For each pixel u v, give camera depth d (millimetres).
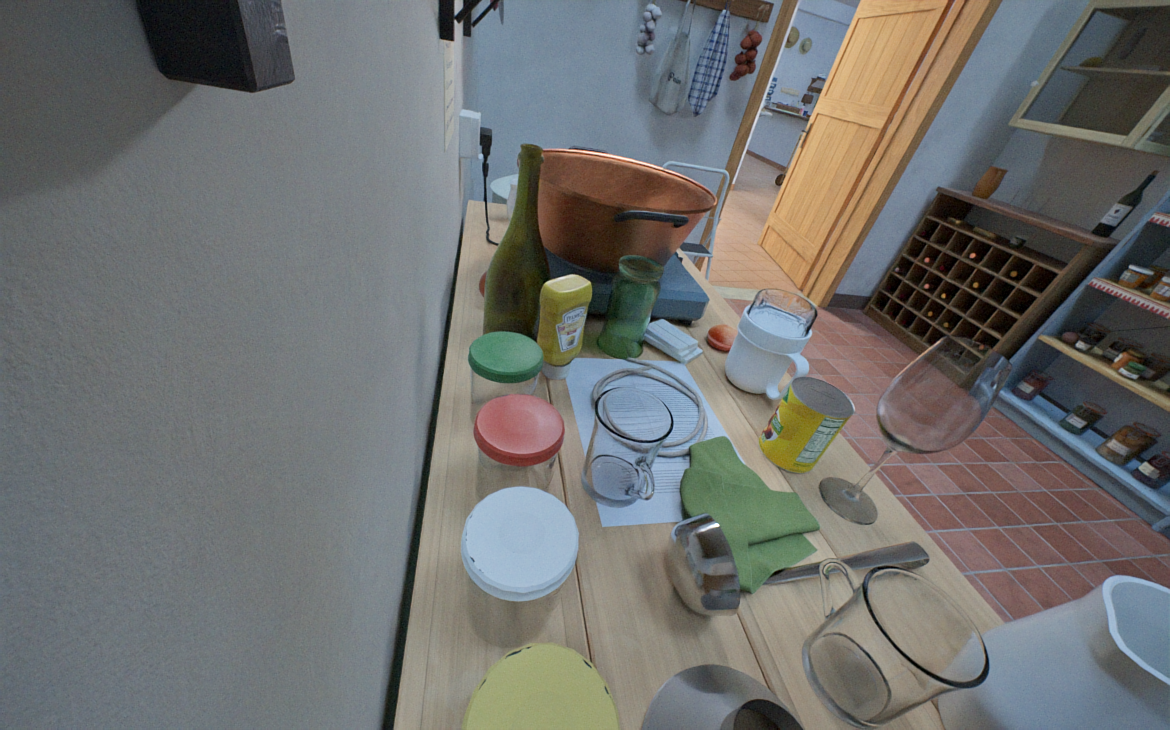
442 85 552
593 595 388
